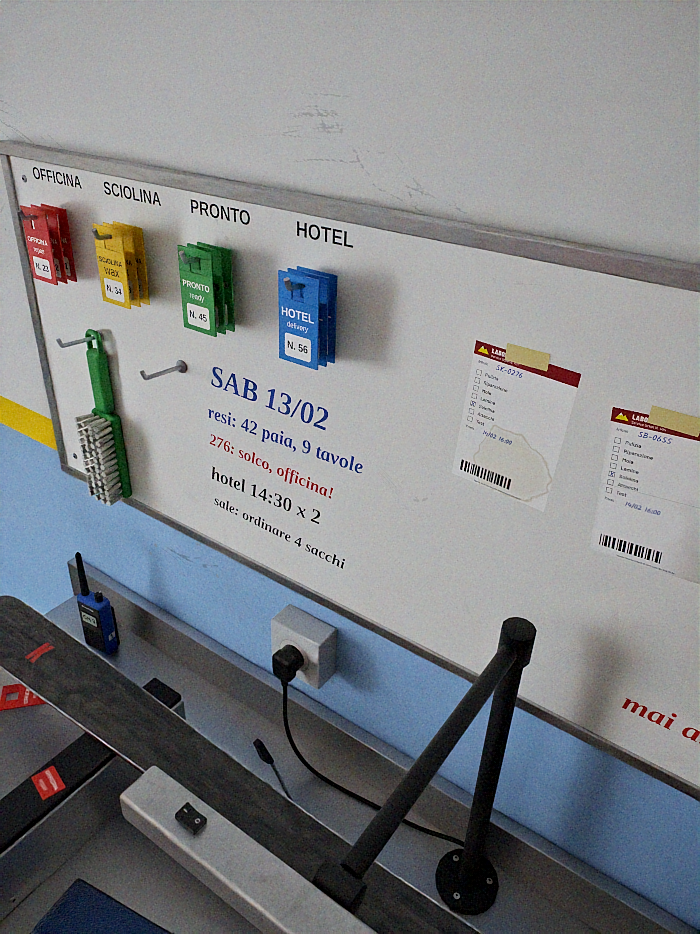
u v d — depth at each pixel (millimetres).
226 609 1126
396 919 780
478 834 863
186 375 927
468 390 691
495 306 641
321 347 740
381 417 768
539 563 726
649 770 746
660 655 687
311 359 735
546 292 609
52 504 1324
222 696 1183
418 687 936
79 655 1078
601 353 603
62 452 1185
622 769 793
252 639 1118
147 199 839
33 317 1072
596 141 555
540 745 850
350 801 1031
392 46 617
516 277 619
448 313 671
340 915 480
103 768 946
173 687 1196
